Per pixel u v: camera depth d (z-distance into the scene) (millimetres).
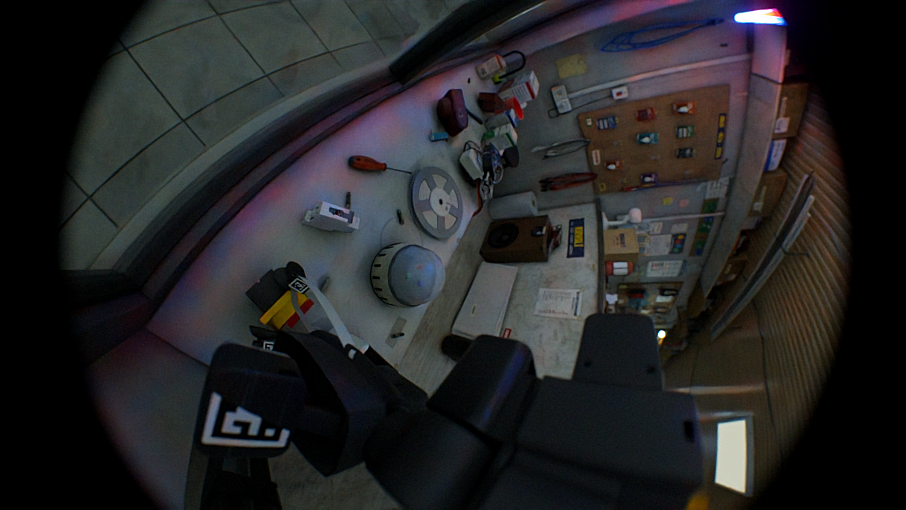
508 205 1850
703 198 1143
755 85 473
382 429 90
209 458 124
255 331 187
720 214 1121
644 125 1038
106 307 55
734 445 702
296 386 79
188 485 265
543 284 1457
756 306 906
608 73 936
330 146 329
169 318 143
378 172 407
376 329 382
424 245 494
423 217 475
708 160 940
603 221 1541
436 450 62
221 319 194
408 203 463
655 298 2186
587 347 87
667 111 900
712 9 398
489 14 243
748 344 938
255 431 62
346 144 353
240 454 55
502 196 2061
